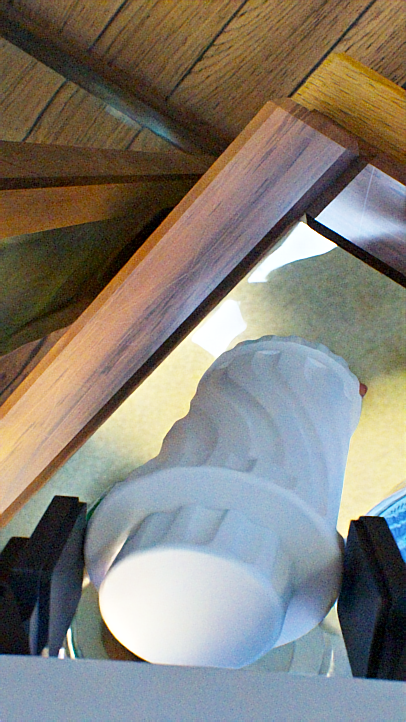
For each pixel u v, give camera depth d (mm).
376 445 512
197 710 100
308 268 484
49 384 339
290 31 1070
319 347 292
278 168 292
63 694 103
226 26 1083
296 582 174
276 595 154
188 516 166
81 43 1127
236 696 104
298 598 175
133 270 315
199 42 1096
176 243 308
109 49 1122
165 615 159
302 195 293
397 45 1050
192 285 313
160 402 532
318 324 494
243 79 1101
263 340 292
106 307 323
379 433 509
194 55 1103
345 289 483
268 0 1062
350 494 527
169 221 309
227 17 1079
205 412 221
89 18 1113
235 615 156
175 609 158
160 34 1102
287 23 1067
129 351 327
